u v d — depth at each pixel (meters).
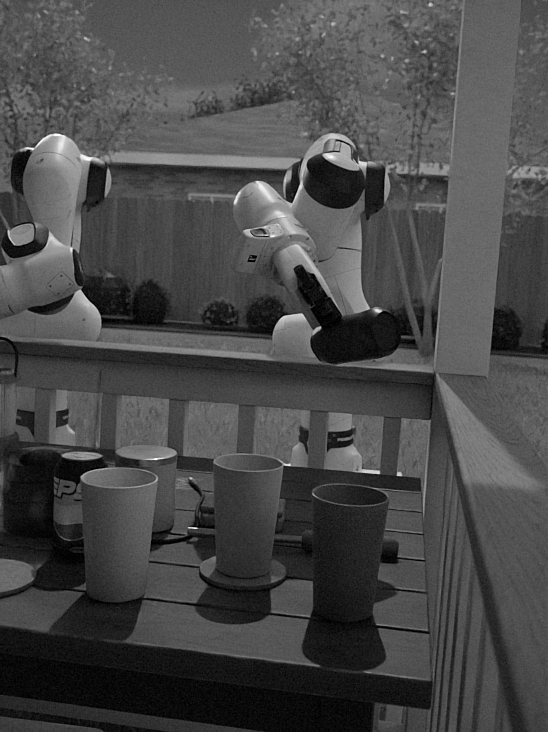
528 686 0.373
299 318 1.795
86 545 0.865
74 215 1.709
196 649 0.773
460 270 1.419
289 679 0.758
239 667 0.764
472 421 1.005
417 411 1.484
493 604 0.470
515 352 10.676
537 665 0.394
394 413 1.491
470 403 1.136
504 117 1.379
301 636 0.811
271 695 0.830
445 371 1.444
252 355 1.542
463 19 1.374
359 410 1.501
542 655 0.404
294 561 1.010
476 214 1.404
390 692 0.745
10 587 0.874
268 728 0.835
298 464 1.847
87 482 0.887
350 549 0.830
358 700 0.751
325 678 0.753
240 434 1.544
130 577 0.863
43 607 0.844
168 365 1.523
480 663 0.732
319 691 0.755
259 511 0.919
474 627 0.858
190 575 0.949
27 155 1.790
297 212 1.340
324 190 1.292
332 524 0.830
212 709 0.842
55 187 1.653
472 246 1.412
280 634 0.813
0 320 1.824
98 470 0.902
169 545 1.041
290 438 4.912
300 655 0.772
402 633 0.830
